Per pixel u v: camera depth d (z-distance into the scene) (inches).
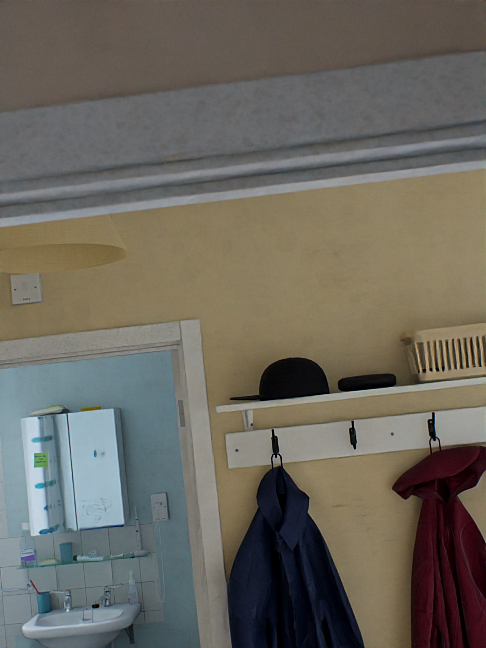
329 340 97.89
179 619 181.53
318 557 94.54
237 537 96.74
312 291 98.46
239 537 96.73
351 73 27.25
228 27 28.18
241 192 29.62
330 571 92.37
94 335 99.03
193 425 97.50
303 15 28.06
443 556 91.72
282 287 98.71
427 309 97.50
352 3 28.00
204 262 99.49
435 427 95.61
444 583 91.47
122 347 99.28
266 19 28.13
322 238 98.88
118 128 27.57
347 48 27.88
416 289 97.75
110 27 28.43
